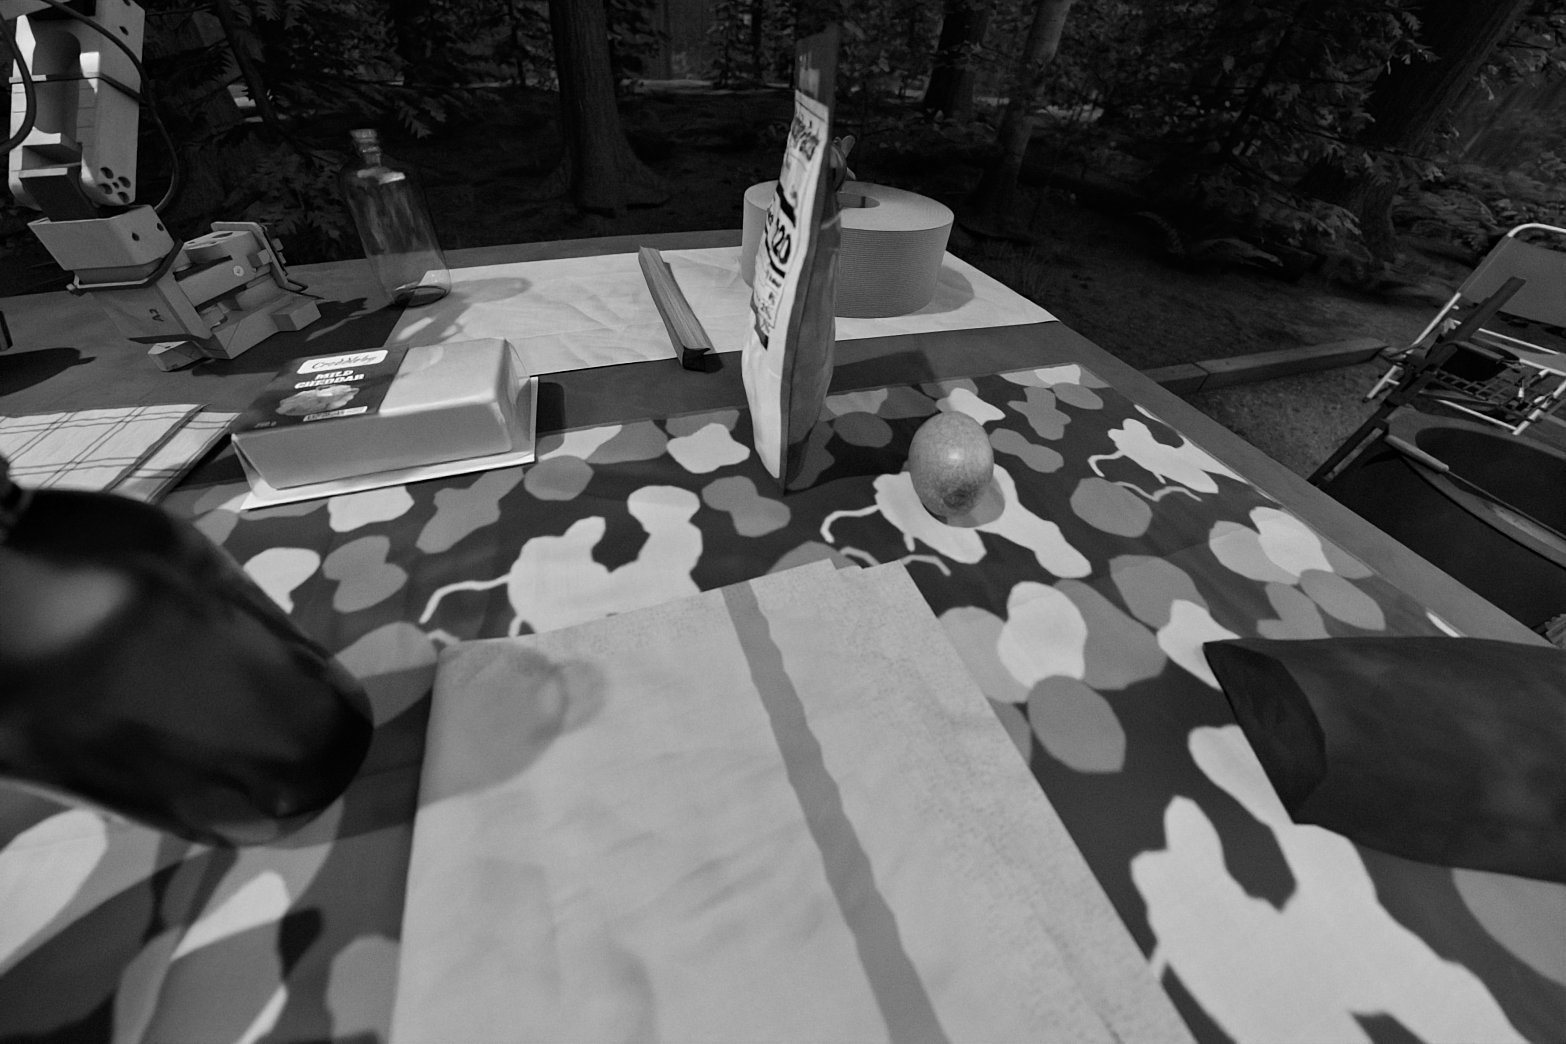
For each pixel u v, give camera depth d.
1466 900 0.126
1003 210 3.843
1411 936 0.121
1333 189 3.939
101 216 0.252
